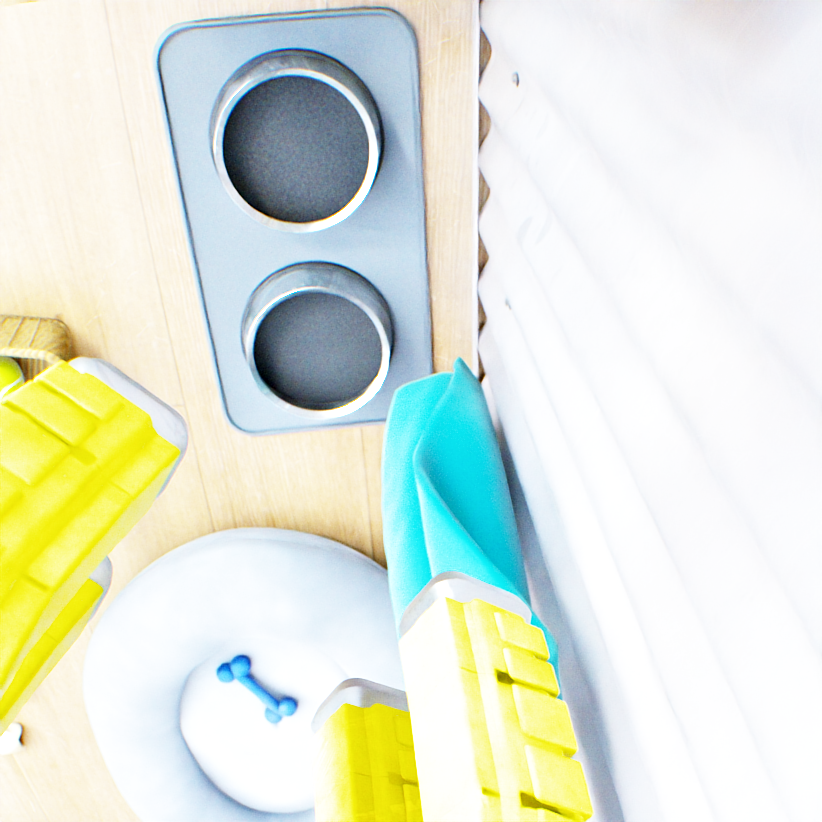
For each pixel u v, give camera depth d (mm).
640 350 516
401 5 866
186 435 125
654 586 556
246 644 1390
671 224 428
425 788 131
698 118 413
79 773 1634
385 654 1318
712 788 467
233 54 870
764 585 414
